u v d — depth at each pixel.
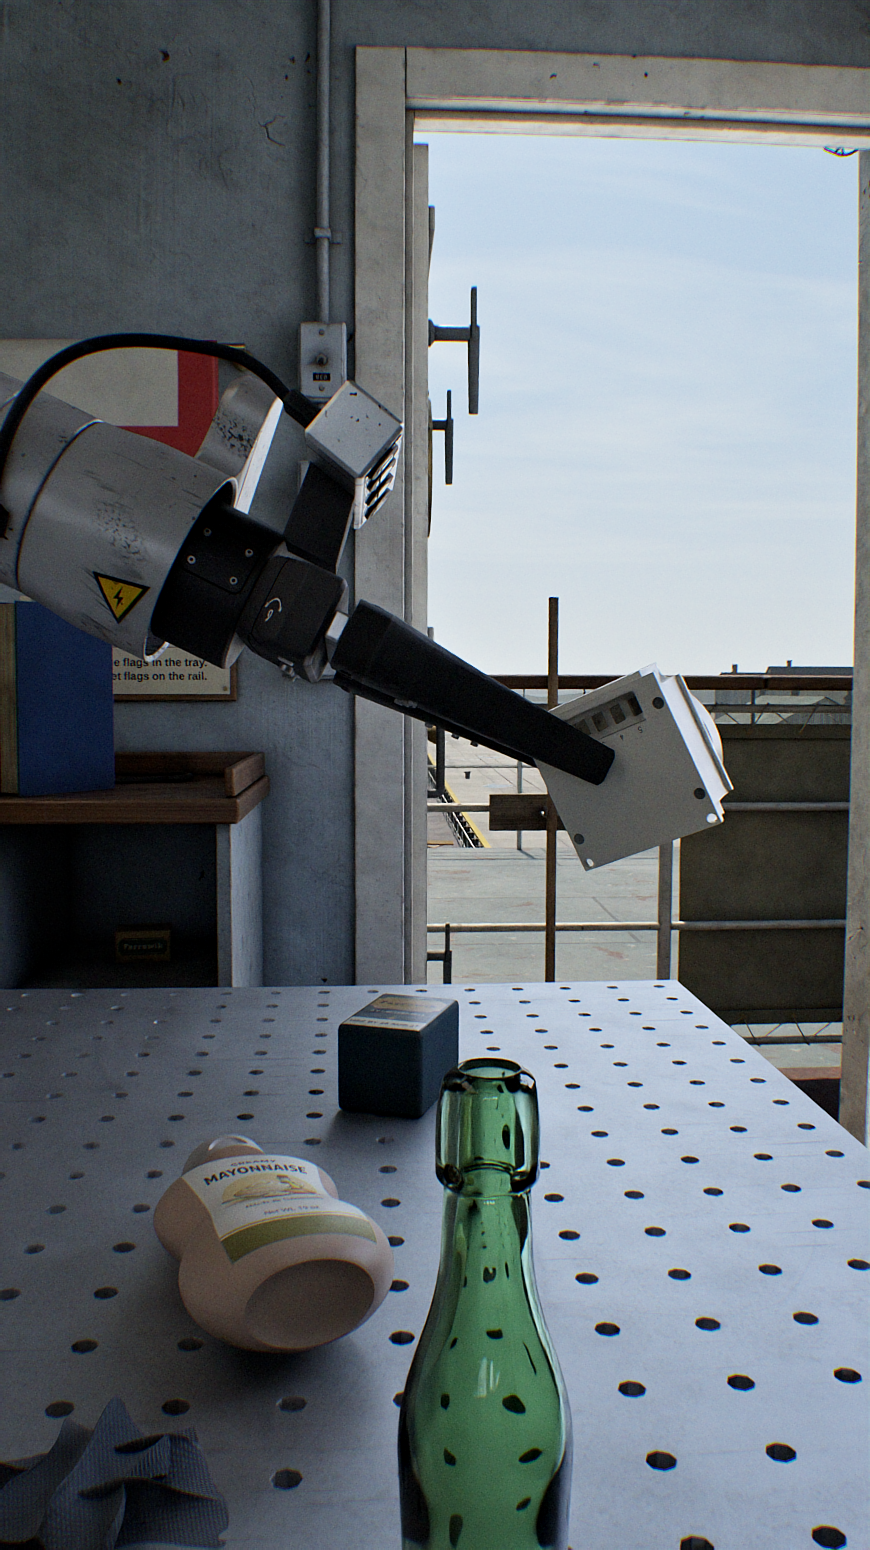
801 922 3.236
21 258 1.678
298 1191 0.579
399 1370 0.525
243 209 1.689
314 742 1.748
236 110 1.679
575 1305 0.583
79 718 1.441
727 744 3.229
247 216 1.690
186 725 1.737
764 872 3.268
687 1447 0.468
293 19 1.673
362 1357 0.535
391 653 0.378
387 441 0.391
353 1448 0.468
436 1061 0.869
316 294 1.690
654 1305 0.582
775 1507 0.431
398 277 1.699
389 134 1.684
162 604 0.409
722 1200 0.705
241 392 0.438
